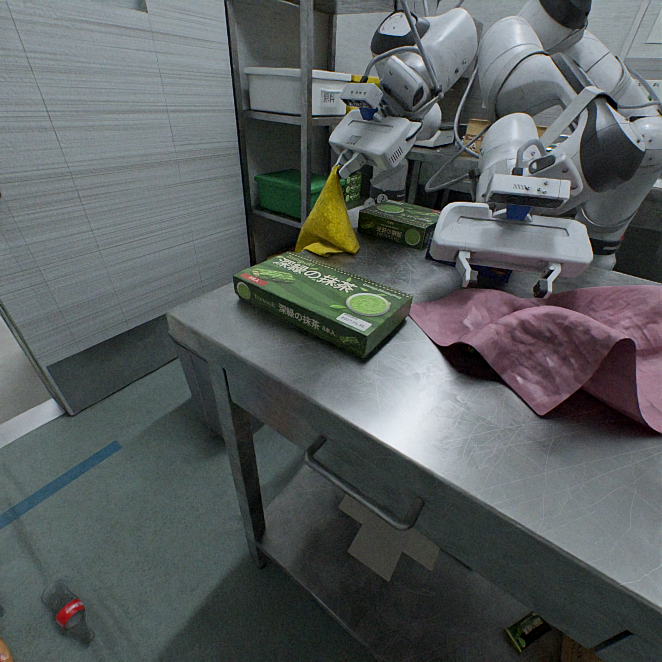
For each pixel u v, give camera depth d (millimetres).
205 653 797
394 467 299
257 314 445
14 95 869
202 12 1145
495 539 264
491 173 487
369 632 691
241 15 1299
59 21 884
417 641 683
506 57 594
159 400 1410
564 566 235
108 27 966
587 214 807
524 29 599
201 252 1503
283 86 1278
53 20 874
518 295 529
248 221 1657
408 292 517
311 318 400
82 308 1194
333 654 808
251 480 685
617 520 250
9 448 1196
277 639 824
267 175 1591
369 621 705
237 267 1709
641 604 212
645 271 1975
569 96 511
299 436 444
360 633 689
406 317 460
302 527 847
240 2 1278
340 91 1316
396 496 375
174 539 990
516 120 514
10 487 1085
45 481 1107
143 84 1087
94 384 1334
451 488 267
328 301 413
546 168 431
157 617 845
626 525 247
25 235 992
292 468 1194
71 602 822
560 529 242
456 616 720
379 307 408
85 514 1032
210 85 1258
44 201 998
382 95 529
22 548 950
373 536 838
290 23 1482
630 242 1957
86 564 928
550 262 436
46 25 868
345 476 421
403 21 567
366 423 310
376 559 797
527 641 681
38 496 1067
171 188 1287
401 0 498
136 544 974
